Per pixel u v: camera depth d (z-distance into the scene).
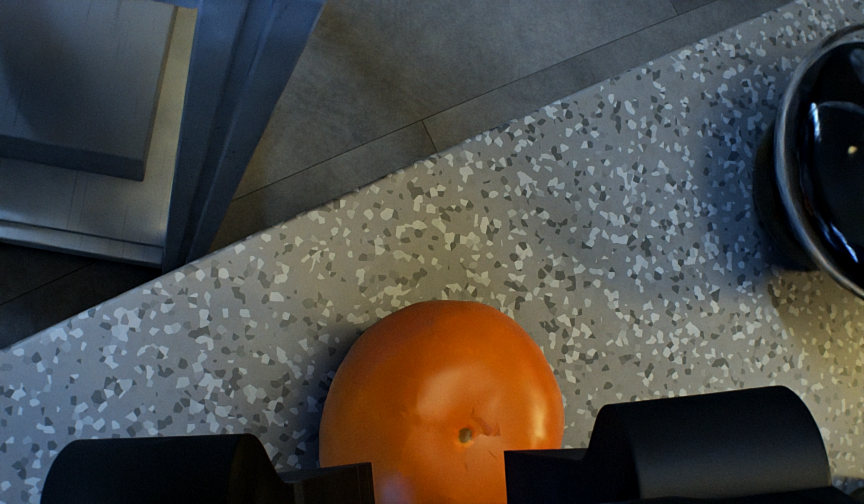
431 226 0.258
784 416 0.088
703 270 0.284
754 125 0.298
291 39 0.320
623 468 0.089
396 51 1.241
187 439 0.091
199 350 0.234
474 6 1.287
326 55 1.209
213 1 0.294
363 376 0.203
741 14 1.435
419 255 0.256
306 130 1.188
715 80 0.295
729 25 1.424
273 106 0.396
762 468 0.085
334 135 1.199
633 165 0.281
